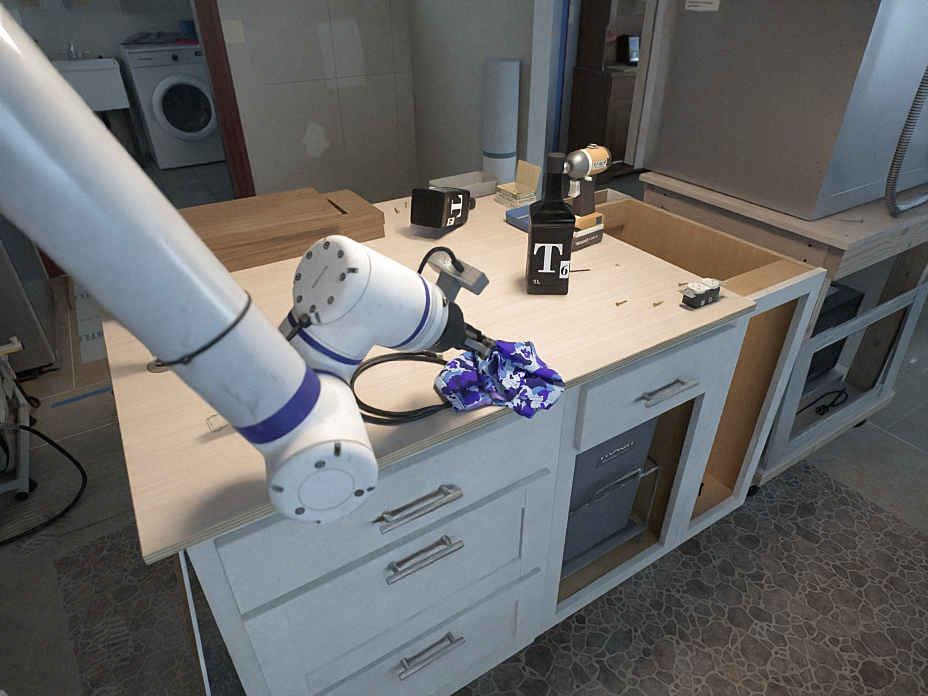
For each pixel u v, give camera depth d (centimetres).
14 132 33.7
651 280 122.6
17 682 142.3
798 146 142.5
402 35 376.4
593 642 150.0
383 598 96.4
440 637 110.4
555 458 106.7
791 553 172.4
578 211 134.8
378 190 417.6
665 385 111.8
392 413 85.1
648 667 144.4
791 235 147.9
